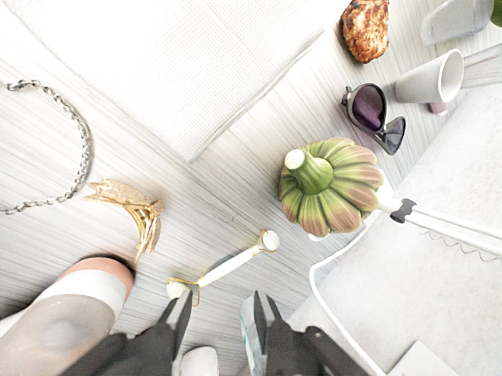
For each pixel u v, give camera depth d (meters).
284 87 0.165
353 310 0.226
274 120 0.171
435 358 0.145
